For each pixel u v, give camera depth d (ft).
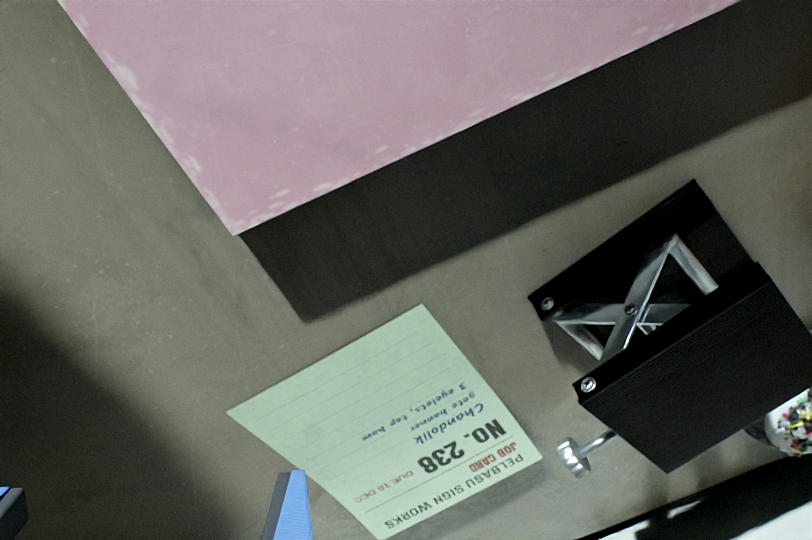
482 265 1.295
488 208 1.223
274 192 1.038
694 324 1.170
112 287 1.149
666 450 1.359
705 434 1.356
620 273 1.368
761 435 1.740
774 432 1.686
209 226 1.122
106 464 1.380
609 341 1.274
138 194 1.064
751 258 1.425
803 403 1.642
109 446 1.353
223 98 0.939
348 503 1.610
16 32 0.900
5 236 1.057
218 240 1.141
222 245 1.148
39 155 0.997
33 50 0.916
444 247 1.251
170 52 0.890
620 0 0.983
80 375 1.239
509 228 1.259
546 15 0.972
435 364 1.417
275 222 1.145
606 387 1.204
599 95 1.140
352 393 1.412
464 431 1.554
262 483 1.516
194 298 1.197
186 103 0.932
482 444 1.586
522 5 0.956
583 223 1.290
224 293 1.204
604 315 1.312
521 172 1.194
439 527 1.765
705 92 1.182
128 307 1.178
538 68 1.016
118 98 0.975
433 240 1.237
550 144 1.174
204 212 1.106
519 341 1.435
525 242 1.286
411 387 1.440
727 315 1.166
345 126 1.002
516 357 1.461
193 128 0.954
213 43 0.895
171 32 0.877
